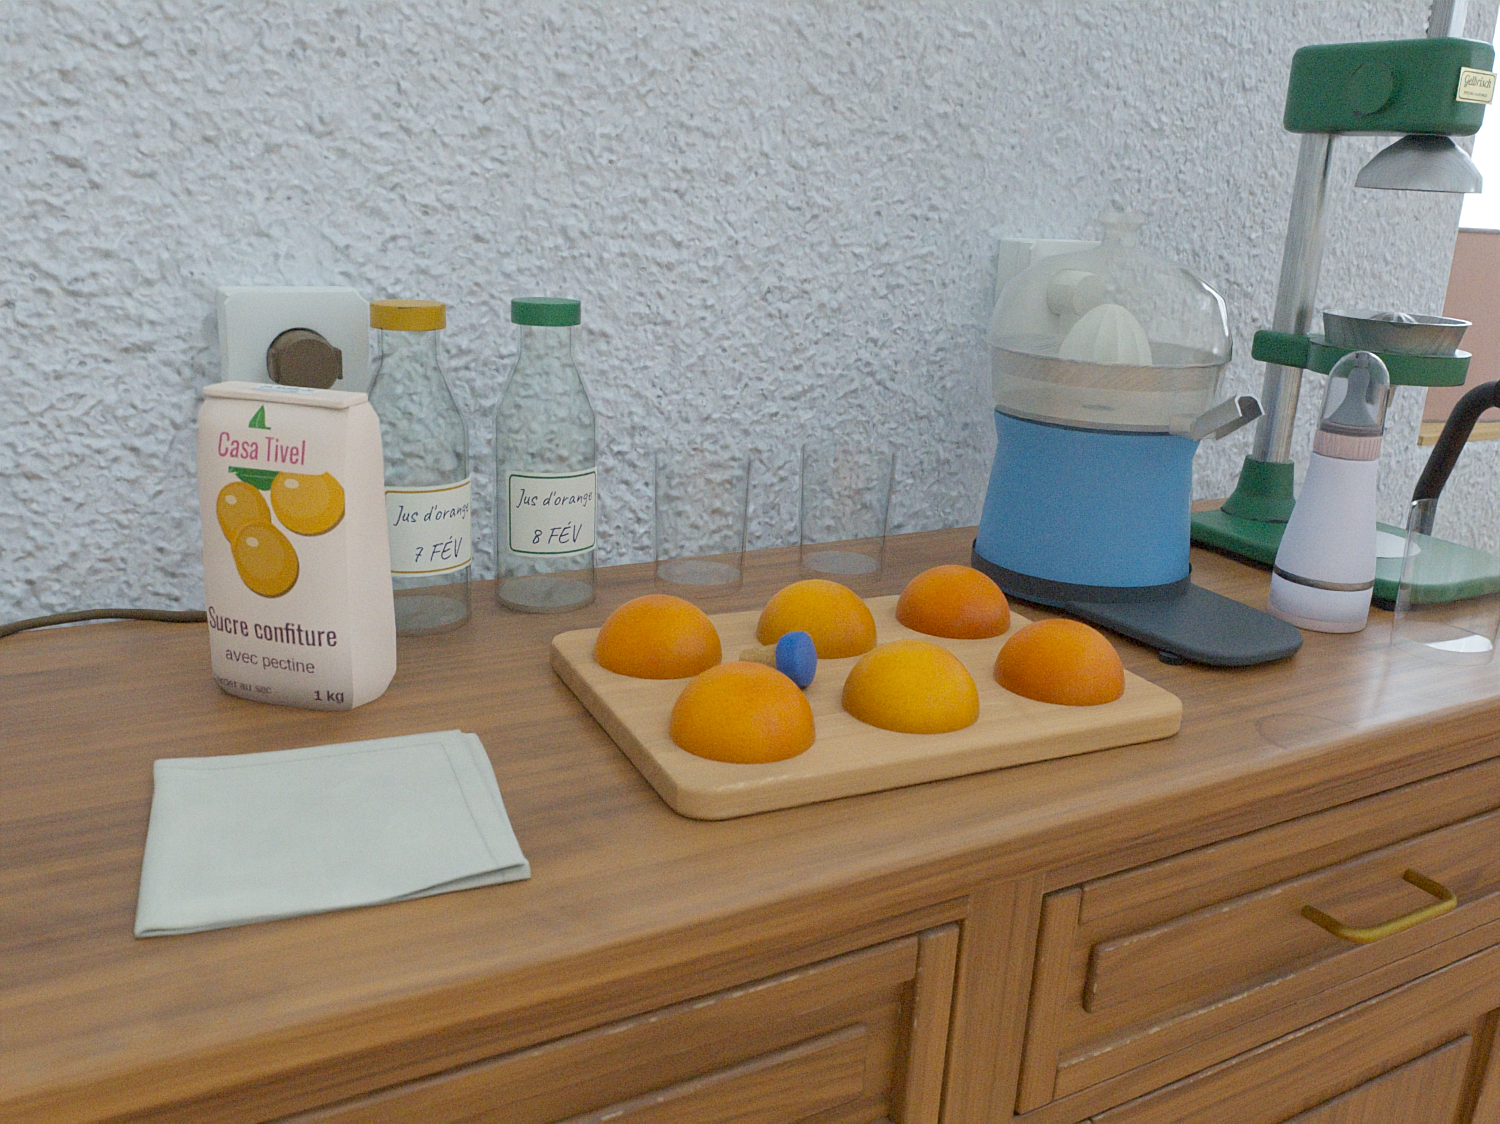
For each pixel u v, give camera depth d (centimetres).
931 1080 64.3
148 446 78.5
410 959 46.6
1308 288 103.7
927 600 78.0
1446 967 88.6
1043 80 103.7
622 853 54.6
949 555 101.4
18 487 75.6
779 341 98.4
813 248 97.6
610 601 86.7
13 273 72.4
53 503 76.8
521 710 68.6
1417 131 92.1
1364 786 76.7
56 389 75.1
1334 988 81.7
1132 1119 74.3
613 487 94.9
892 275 101.8
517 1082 51.7
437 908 49.9
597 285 89.9
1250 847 72.4
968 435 110.1
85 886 50.1
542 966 47.8
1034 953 65.6
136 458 78.4
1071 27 103.6
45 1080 39.9
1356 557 85.8
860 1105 63.8
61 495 76.9
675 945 50.6
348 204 80.3
